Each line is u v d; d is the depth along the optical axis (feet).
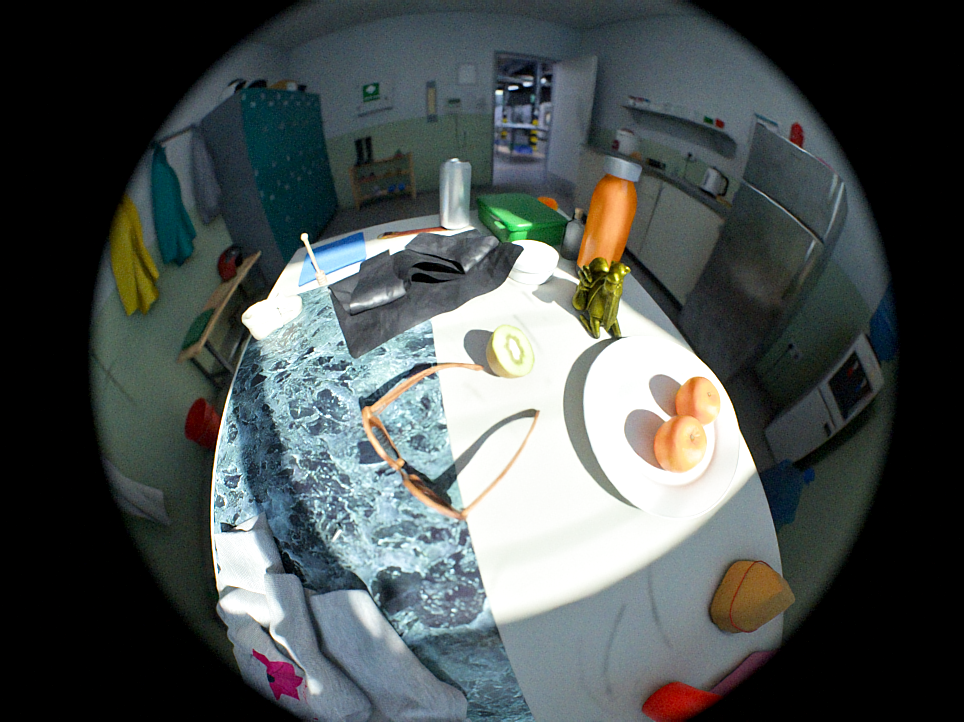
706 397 0.728
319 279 1.291
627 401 0.889
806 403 1.987
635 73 3.710
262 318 0.979
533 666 0.343
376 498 0.667
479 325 1.127
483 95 6.698
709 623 0.301
